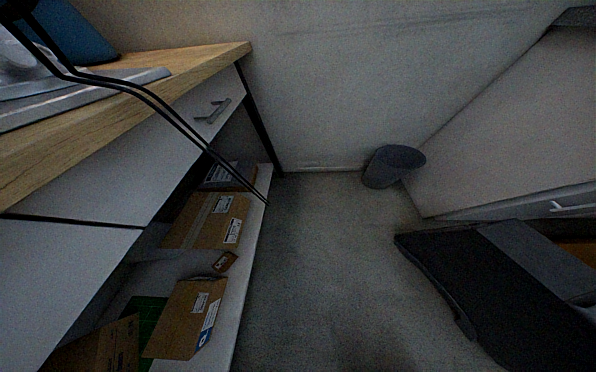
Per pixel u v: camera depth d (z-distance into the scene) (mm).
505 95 488
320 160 1036
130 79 148
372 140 827
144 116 149
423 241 600
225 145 894
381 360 530
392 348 547
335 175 1144
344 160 1030
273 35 416
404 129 744
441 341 549
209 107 314
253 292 692
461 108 625
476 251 418
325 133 781
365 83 535
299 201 1010
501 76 497
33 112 105
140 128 185
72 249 130
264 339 587
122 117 131
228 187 776
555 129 391
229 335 462
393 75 508
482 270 422
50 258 119
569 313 293
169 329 420
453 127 667
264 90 566
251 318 632
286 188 1095
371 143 852
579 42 353
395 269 709
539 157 419
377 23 389
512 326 403
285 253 795
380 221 872
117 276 624
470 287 478
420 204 880
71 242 130
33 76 124
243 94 480
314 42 429
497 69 486
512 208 535
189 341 401
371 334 574
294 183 1122
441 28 396
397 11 369
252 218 728
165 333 415
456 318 585
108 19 391
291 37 419
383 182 895
